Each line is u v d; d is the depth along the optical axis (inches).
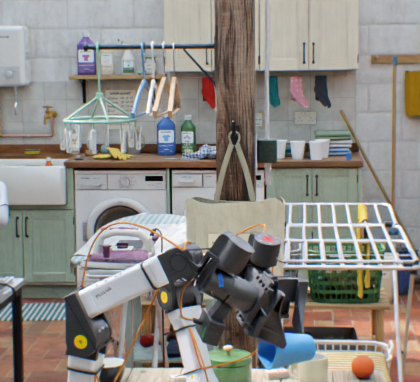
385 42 319.77
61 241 309.24
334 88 321.83
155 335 188.63
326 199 302.85
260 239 99.33
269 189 303.35
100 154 323.44
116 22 324.31
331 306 238.61
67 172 306.64
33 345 266.69
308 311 295.57
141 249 177.91
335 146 312.31
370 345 247.50
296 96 312.66
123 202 305.49
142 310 241.94
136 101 142.32
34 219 308.91
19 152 329.88
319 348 243.33
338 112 322.56
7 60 318.75
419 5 317.94
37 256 310.20
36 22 325.91
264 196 305.98
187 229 145.12
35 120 328.87
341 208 302.86
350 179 301.53
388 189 324.70
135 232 164.44
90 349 91.51
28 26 326.20
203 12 309.70
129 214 323.18
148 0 322.95
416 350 259.02
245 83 144.70
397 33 319.25
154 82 146.90
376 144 323.39
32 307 302.56
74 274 309.71
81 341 91.61
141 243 183.00
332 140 312.67
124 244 165.16
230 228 144.37
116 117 152.67
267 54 148.62
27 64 322.66
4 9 326.10
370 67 320.88
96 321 93.29
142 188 306.30
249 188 143.93
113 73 321.04
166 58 311.89
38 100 328.11
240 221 144.25
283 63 309.86
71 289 313.09
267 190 303.42
